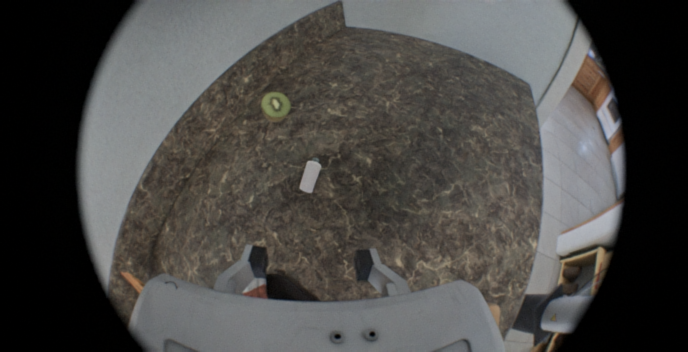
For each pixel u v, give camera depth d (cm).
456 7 32.1
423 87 34.7
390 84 35.8
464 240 21.2
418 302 8.2
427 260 20.8
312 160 27.9
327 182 27.2
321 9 41.2
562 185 101.2
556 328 13.2
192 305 5.5
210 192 28.6
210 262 22.6
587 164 101.6
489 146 27.0
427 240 21.9
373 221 23.9
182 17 15.8
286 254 22.9
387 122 31.1
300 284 20.9
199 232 25.1
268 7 29.8
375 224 23.7
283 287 20.7
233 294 7.2
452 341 5.8
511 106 30.9
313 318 7.0
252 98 38.2
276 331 6.0
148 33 11.7
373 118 31.8
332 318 7.2
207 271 21.9
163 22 13.1
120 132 14.3
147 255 21.8
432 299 8.4
